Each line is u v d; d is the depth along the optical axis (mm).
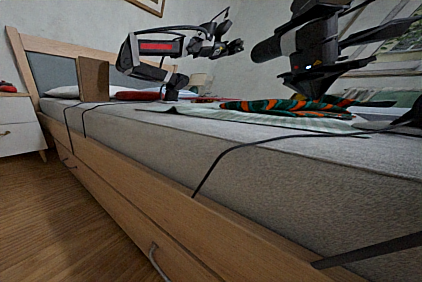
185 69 1803
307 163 128
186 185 239
